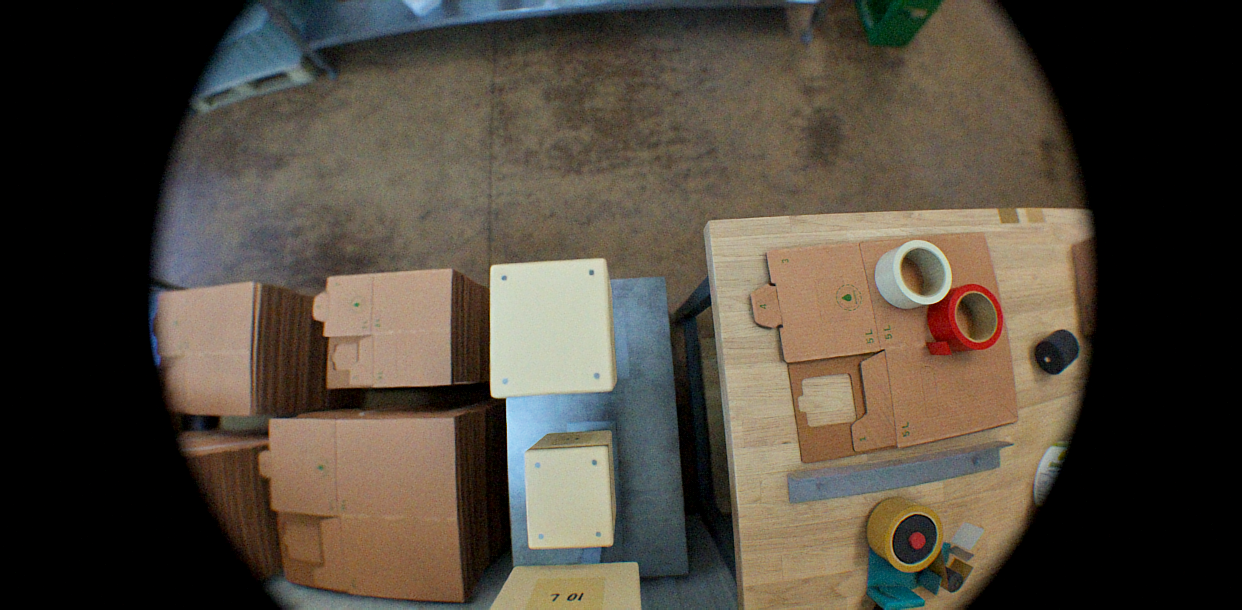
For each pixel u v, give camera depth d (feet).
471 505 3.044
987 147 5.558
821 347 2.047
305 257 5.290
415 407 3.968
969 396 1.995
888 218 2.226
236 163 5.618
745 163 5.497
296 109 5.781
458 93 5.765
